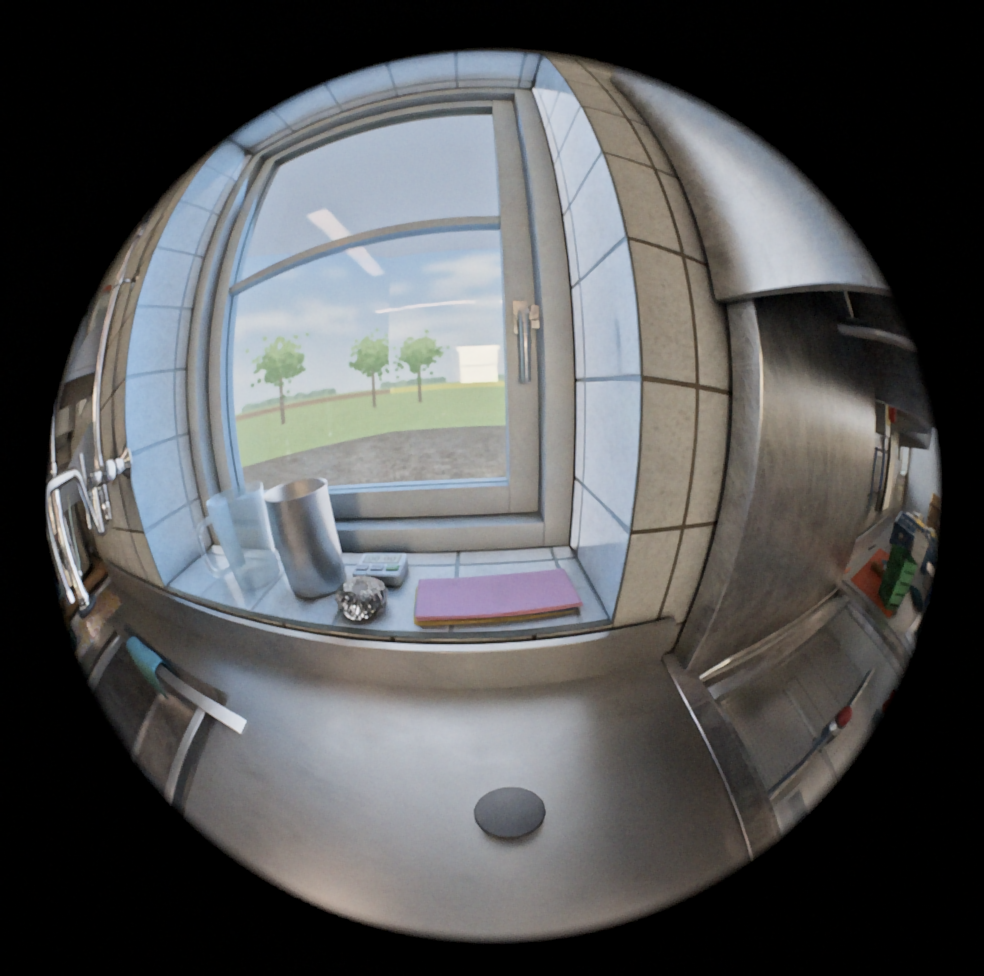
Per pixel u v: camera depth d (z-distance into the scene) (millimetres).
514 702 315
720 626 288
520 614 349
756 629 306
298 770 174
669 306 220
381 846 110
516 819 149
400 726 273
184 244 164
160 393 293
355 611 338
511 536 515
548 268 377
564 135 194
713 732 205
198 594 325
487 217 375
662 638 329
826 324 157
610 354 302
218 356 404
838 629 290
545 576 414
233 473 505
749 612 288
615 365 294
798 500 238
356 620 345
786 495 234
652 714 263
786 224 59
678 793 144
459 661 318
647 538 297
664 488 280
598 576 385
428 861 102
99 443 142
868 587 248
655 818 124
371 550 514
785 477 226
